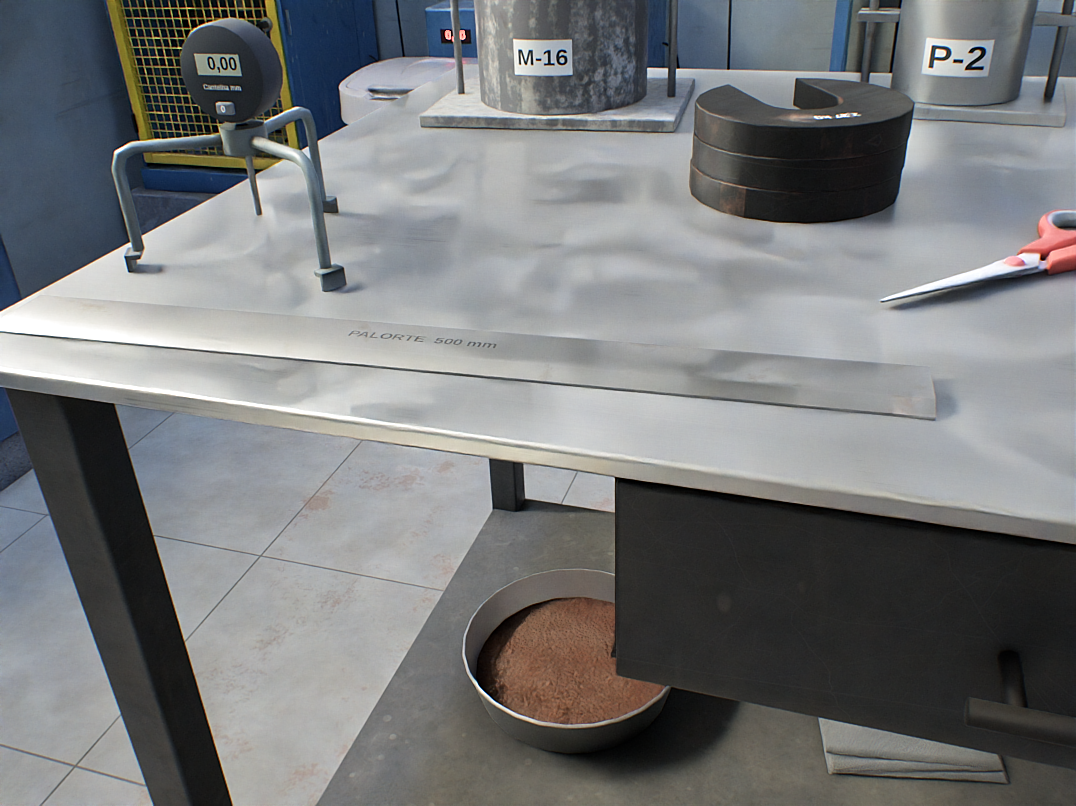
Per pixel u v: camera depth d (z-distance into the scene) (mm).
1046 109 835
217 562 1636
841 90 702
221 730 1320
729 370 463
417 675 1149
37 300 573
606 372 468
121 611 631
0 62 2445
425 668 1159
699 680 502
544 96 880
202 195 2763
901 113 638
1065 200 669
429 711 1101
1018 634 429
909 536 423
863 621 452
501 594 1187
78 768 1274
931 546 422
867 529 427
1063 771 997
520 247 633
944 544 419
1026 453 403
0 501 1820
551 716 1058
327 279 579
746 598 467
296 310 560
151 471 1889
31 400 558
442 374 484
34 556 1671
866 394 439
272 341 512
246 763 1270
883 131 629
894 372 455
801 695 486
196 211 725
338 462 1890
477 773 1024
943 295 542
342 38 2753
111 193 2864
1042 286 547
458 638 1201
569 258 613
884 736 1035
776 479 395
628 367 470
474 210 701
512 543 1360
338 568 1610
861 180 640
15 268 2566
